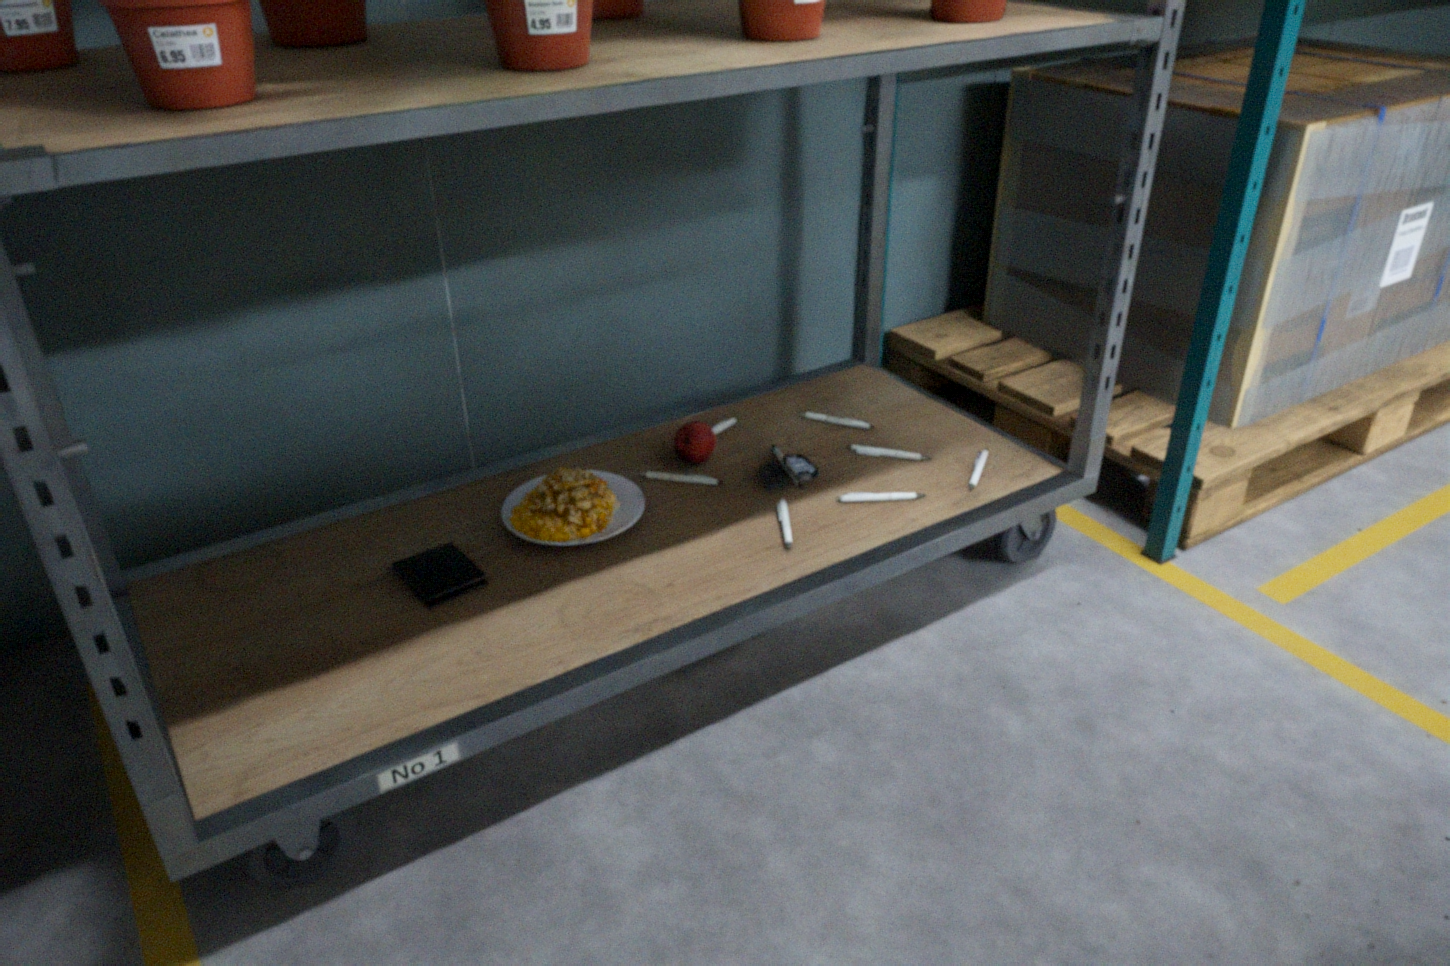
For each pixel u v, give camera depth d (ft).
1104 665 5.187
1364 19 9.442
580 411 6.635
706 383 7.089
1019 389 6.748
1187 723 4.839
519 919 3.982
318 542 5.047
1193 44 8.339
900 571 4.963
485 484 5.496
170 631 4.477
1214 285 5.152
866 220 6.342
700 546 4.988
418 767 3.878
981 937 3.898
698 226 6.544
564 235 6.078
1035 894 4.056
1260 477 6.573
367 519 5.217
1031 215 7.105
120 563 5.480
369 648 4.369
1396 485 6.617
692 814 4.409
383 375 5.834
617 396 6.740
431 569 4.763
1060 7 4.694
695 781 4.565
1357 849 4.224
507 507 5.203
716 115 6.292
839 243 7.214
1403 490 6.565
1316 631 5.396
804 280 7.181
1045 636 5.382
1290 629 5.412
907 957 3.831
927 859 4.201
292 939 3.918
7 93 3.216
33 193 4.620
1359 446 6.790
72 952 3.880
